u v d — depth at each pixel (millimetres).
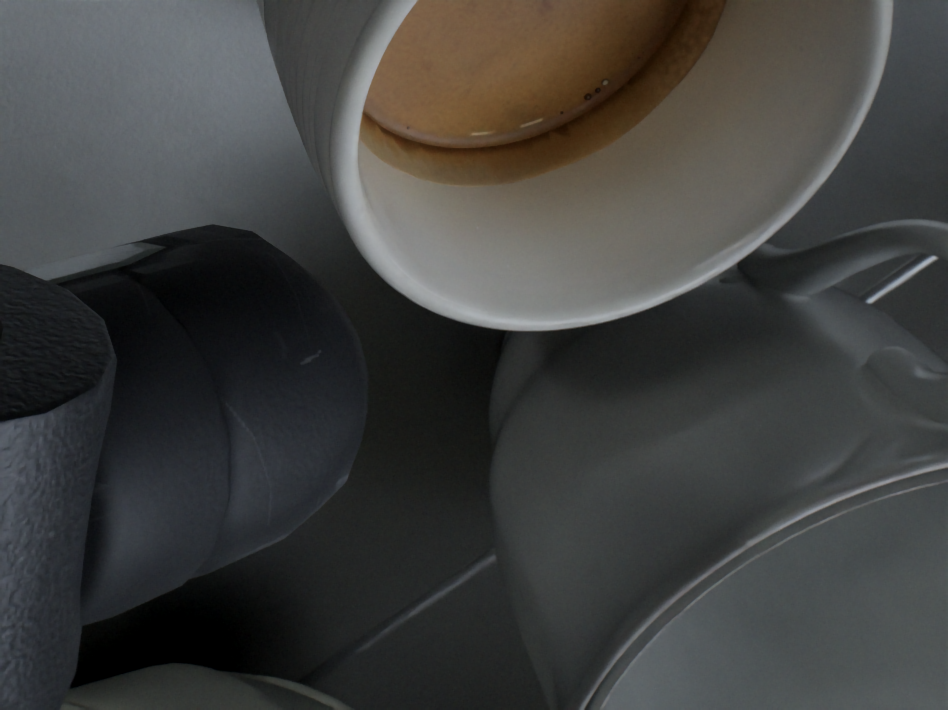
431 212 204
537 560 241
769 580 284
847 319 242
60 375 76
